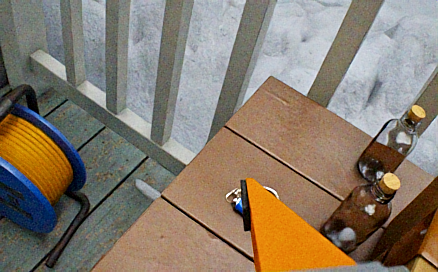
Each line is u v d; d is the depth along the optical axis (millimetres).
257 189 125
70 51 843
